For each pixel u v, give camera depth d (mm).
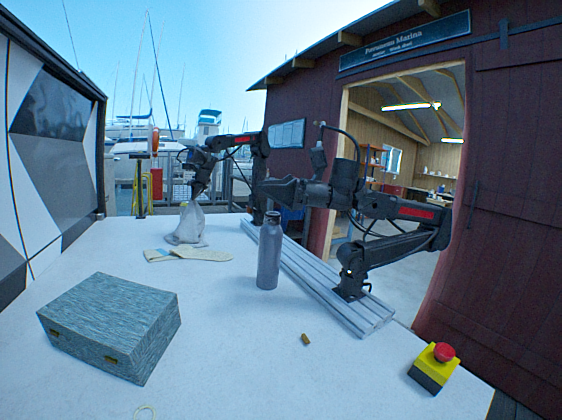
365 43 1548
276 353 353
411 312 1503
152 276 550
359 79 1687
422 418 200
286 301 528
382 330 416
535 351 560
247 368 311
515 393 586
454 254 1037
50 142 463
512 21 593
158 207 4203
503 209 770
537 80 555
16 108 297
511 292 713
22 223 348
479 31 751
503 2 597
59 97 471
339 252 495
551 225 564
